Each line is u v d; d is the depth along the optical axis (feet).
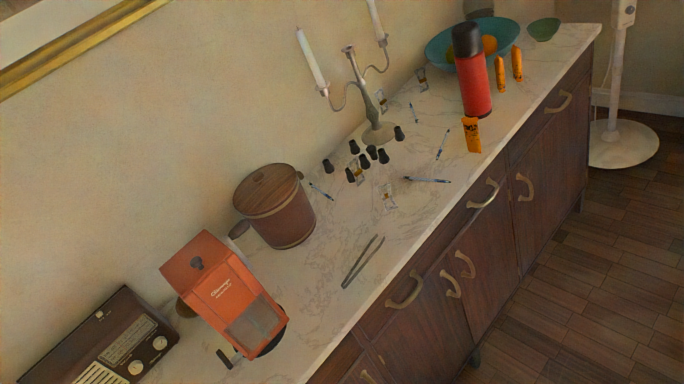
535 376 4.690
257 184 3.296
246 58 3.442
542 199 4.691
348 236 3.334
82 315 3.149
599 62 6.955
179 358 3.053
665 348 4.438
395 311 3.223
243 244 3.734
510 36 4.329
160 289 3.525
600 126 6.907
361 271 3.030
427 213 3.208
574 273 5.388
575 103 4.516
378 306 3.040
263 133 3.765
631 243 5.405
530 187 3.998
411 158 3.761
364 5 4.126
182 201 3.427
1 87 2.386
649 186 5.912
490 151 3.456
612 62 6.810
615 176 6.240
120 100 2.897
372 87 4.536
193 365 2.961
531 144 4.041
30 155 2.640
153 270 3.432
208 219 3.641
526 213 4.485
